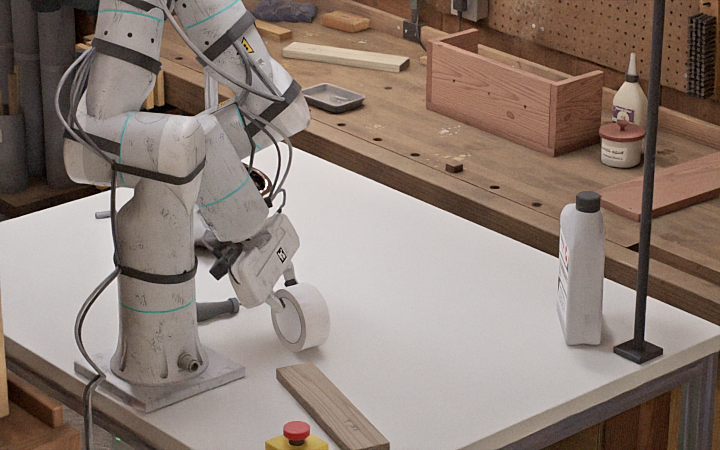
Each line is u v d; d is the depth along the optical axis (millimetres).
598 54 4638
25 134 6472
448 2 4979
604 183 4205
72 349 3462
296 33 5121
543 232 3984
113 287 3693
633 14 4526
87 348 3466
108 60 3216
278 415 3252
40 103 6431
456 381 3364
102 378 3297
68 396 3433
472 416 3253
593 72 4357
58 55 6248
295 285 3451
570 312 3459
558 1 4693
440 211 4033
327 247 3866
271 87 3399
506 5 4827
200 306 3549
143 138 3178
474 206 4120
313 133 4468
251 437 3185
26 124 6456
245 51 3362
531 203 4102
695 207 4089
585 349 3476
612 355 3456
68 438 1570
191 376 3322
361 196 4102
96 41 3221
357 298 3658
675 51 4459
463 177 4230
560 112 4308
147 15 3232
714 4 4300
